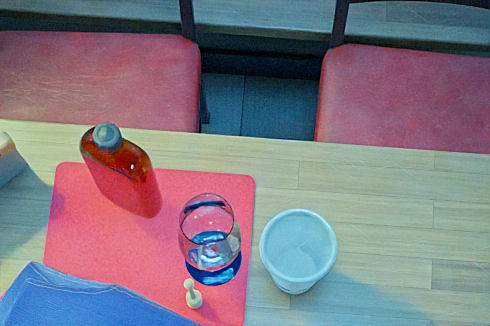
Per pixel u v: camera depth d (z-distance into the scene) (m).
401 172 1.252
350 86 1.592
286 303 1.203
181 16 1.565
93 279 1.203
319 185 1.245
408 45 1.650
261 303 1.202
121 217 1.225
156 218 1.226
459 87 1.592
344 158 1.256
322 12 1.638
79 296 1.170
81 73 1.585
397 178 1.250
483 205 1.242
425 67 1.605
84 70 1.587
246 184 1.240
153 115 1.569
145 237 1.219
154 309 1.163
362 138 1.563
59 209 1.227
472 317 1.202
